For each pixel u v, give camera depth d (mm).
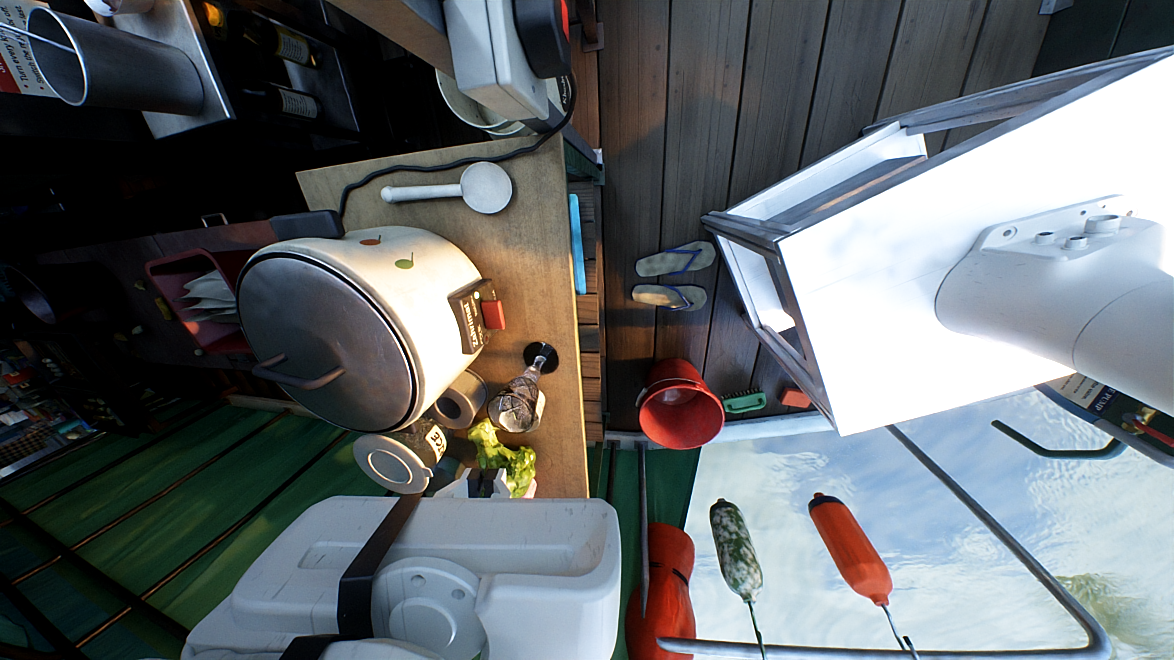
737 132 755
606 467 1295
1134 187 285
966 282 347
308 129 605
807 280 405
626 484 1173
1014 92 382
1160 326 201
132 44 376
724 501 872
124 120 496
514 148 387
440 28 147
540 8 149
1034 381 399
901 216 350
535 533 161
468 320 378
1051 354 279
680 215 869
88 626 752
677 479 1195
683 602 743
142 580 868
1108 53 458
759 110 724
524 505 182
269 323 309
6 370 1452
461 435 672
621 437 1243
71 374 1286
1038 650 454
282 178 1066
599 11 698
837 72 661
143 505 1099
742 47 677
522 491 559
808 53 658
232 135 620
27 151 452
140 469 1359
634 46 716
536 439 629
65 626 738
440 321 344
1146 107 255
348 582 121
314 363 316
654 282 974
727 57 691
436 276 362
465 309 370
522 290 478
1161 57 241
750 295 790
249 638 115
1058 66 535
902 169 533
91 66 342
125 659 686
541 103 206
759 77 696
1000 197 320
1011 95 387
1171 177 272
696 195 838
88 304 1012
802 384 600
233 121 498
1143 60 256
